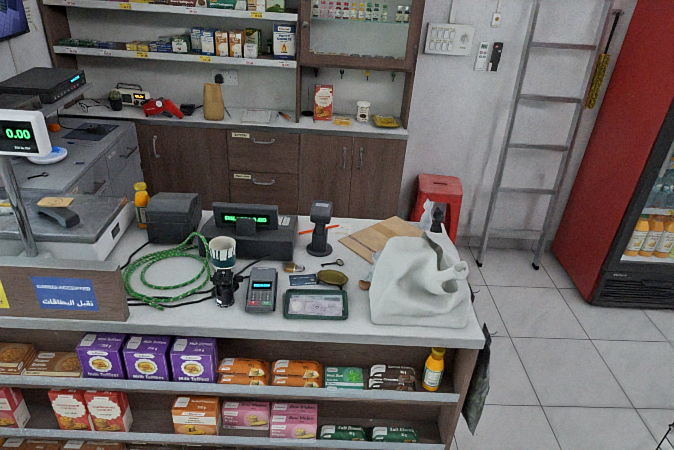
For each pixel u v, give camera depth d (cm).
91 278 122.5
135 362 140.2
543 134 298.7
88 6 240.8
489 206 304.3
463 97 286.8
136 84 270.9
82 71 236.8
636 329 276.9
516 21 265.2
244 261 156.9
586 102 283.7
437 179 302.5
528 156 306.3
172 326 130.1
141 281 145.0
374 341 133.0
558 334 269.2
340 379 147.5
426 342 133.2
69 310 127.9
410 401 146.9
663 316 288.4
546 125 295.8
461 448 205.0
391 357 153.7
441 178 304.1
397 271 127.3
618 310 290.6
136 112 269.9
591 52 265.4
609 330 274.7
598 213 282.6
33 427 158.1
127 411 157.0
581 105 273.1
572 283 311.1
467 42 267.6
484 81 282.0
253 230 152.9
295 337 132.2
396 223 183.0
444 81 281.9
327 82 280.7
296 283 148.7
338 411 167.1
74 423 154.5
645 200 249.0
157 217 156.5
